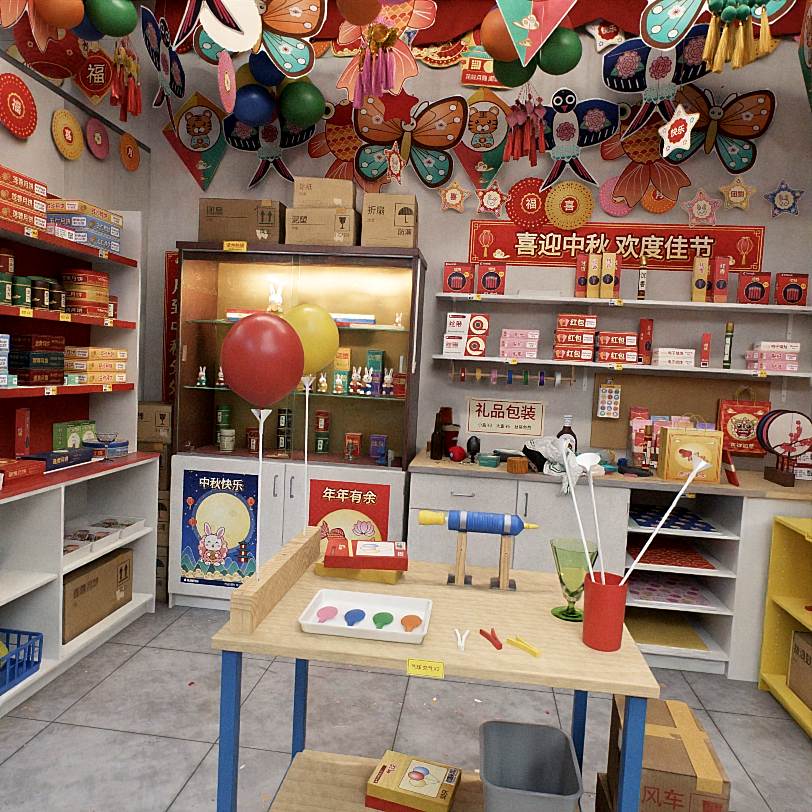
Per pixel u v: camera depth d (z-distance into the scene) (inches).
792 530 103.29
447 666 43.18
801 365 125.68
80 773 76.12
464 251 132.75
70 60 127.31
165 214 140.60
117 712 89.29
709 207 125.45
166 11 134.44
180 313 123.02
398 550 60.86
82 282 108.44
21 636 96.29
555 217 128.91
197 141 137.86
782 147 123.77
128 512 123.15
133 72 115.96
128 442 117.23
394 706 94.58
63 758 78.73
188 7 89.45
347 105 133.29
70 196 114.50
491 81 128.85
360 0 85.66
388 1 82.12
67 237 100.70
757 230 125.08
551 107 127.57
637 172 126.40
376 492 119.25
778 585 104.08
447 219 132.81
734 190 124.33
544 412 132.45
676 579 123.79
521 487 110.67
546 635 48.62
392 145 131.97
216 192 138.82
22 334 94.33
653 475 115.14
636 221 128.04
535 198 129.68
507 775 58.63
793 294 121.08
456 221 132.60
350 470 119.67
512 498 110.99
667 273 127.87
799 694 97.22
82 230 104.49
